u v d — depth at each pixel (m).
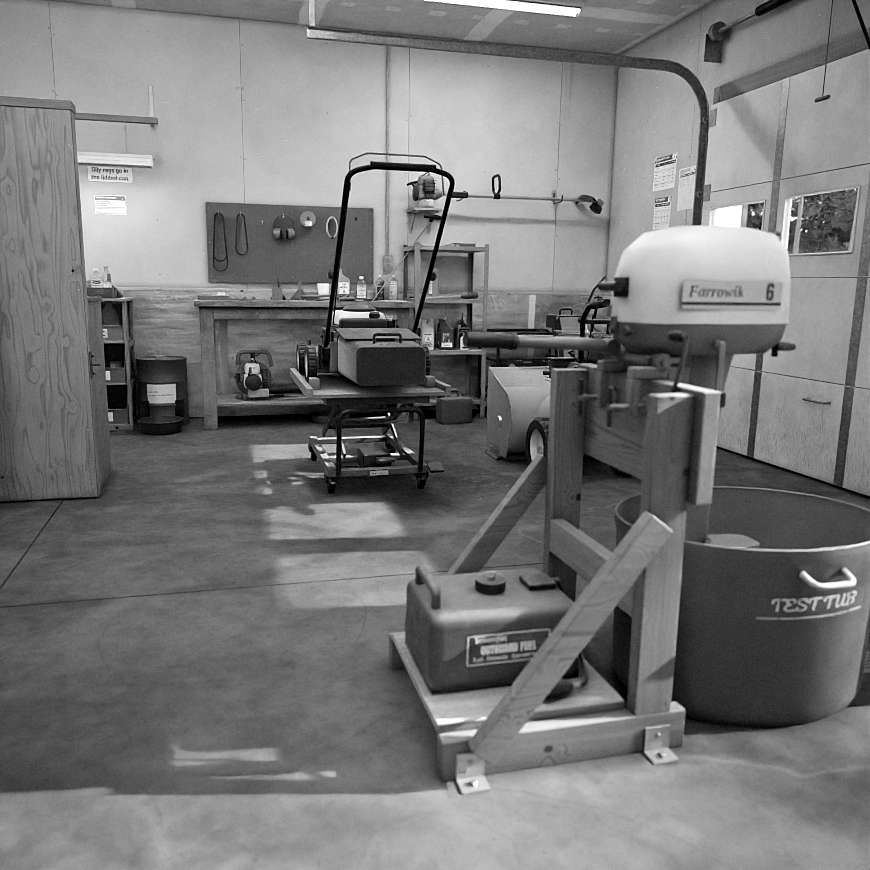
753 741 1.771
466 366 6.326
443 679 1.733
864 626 1.867
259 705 1.893
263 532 3.203
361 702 1.913
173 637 2.248
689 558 1.780
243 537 3.137
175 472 4.187
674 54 5.441
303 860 1.387
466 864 1.383
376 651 2.179
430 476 4.176
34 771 1.627
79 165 5.160
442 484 4.012
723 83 4.931
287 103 5.643
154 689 1.961
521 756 1.646
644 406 1.767
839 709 1.880
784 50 4.397
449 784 1.604
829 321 4.035
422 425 3.735
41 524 3.268
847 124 3.874
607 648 2.216
